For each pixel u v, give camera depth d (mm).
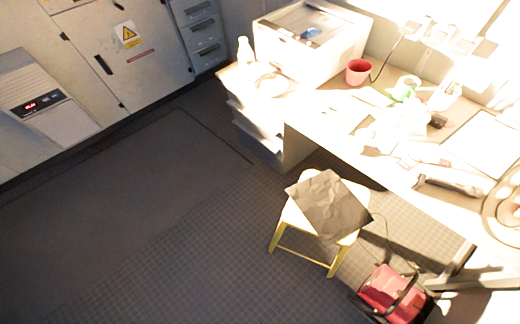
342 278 1417
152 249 1527
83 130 1609
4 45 1251
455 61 1073
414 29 1010
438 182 886
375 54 1304
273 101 1158
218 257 1493
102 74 1655
